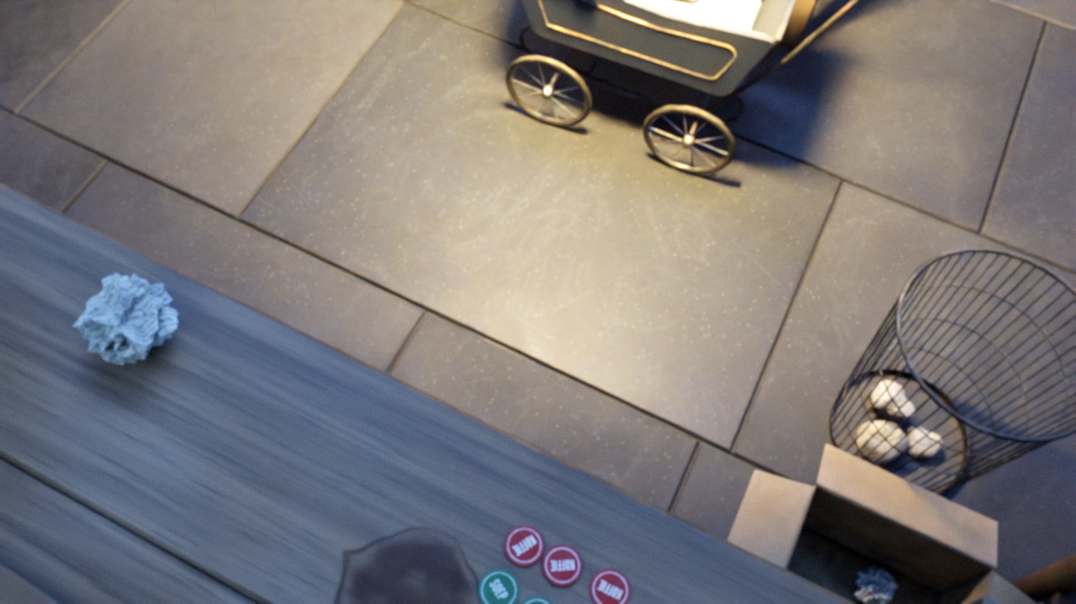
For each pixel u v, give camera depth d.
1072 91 2.062
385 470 0.655
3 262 0.723
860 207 1.893
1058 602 1.335
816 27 2.126
